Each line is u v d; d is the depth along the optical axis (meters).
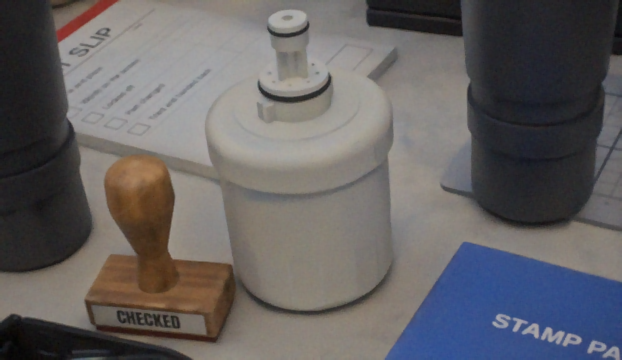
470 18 0.467
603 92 0.498
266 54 0.657
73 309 0.495
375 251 0.472
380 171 0.456
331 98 0.458
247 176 0.436
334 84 0.467
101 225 0.544
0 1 0.440
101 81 0.646
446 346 0.434
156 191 0.437
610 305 0.446
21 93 0.466
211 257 0.517
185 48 0.671
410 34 0.680
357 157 0.434
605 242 0.503
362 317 0.475
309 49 0.658
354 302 0.483
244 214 0.456
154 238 0.450
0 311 0.497
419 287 0.488
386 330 0.467
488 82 0.476
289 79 0.444
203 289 0.468
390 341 0.462
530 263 0.471
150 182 0.435
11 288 0.510
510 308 0.449
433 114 0.603
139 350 0.430
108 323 0.474
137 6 0.724
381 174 0.457
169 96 0.626
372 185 0.453
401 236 0.518
